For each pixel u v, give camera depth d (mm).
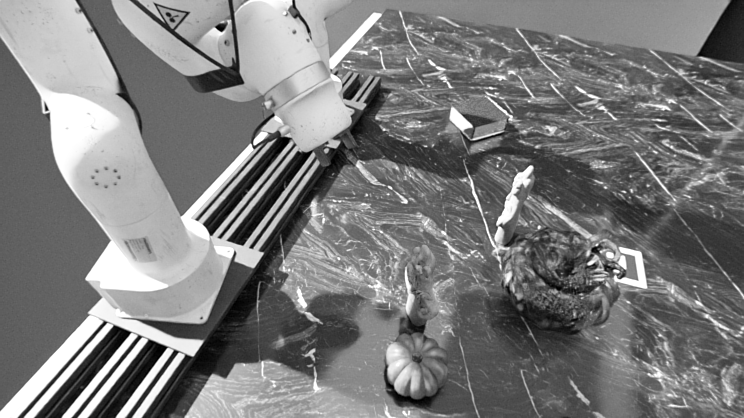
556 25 1689
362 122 938
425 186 790
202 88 421
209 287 555
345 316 594
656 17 1545
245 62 410
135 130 426
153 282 501
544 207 755
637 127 940
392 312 599
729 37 1924
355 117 888
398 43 1231
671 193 786
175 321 542
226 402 508
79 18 413
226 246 635
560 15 1658
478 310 604
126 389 515
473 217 735
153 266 495
